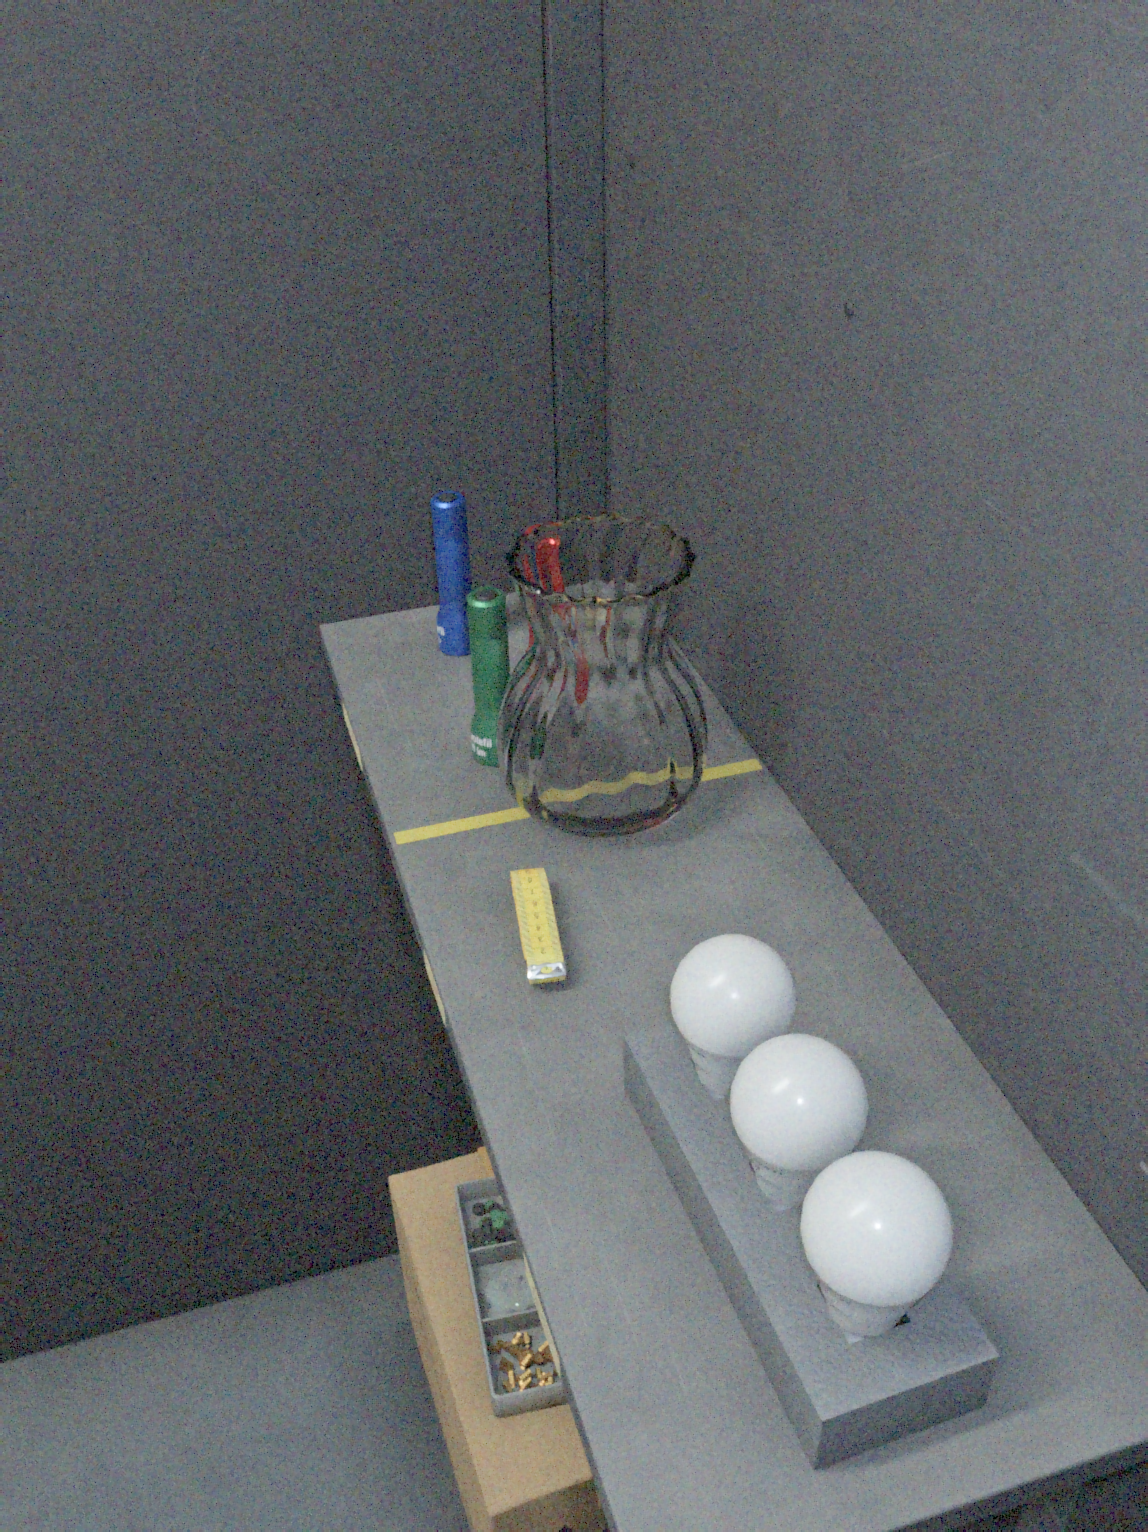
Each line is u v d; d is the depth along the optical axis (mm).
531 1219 672
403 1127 1584
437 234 1042
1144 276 510
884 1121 716
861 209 696
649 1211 674
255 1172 1552
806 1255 560
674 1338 621
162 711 1196
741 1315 623
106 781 1218
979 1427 586
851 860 861
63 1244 1524
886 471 724
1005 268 591
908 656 740
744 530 924
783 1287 597
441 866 885
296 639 1196
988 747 679
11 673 1135
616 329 1096
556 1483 1231
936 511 683
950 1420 588
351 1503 1478
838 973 802
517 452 1161
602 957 816
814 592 837
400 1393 1576
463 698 1040
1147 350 516
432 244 1045
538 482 1182
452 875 877
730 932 831
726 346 893
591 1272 648
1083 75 521
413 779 959
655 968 808
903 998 785
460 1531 1453
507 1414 1277
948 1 593
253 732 1235
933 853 756
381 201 1017
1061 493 584
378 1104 1551
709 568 1000
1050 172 550
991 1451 577
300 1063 1479
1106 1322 623
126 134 944
